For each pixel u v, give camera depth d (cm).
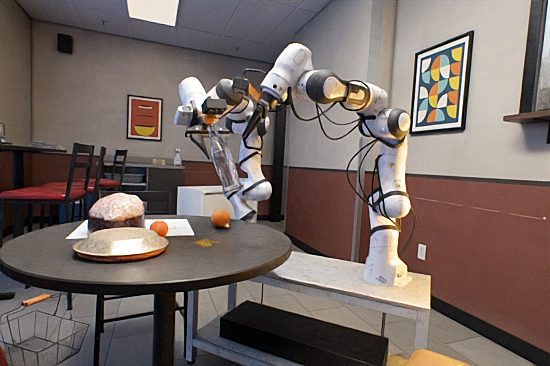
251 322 152.2
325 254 332.7
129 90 475.7
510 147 187.5
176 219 143.1
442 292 228.4
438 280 232.0
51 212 276.0
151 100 487.1
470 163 211.1
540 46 175.8
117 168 476.7
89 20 420.2
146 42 479.2
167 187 459.9
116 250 81.2
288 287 131.0
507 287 186.7
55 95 441.6
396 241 128.6
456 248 219.0
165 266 79.9
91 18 413.6
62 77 443.0
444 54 231.4
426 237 243.5
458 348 184.2
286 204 433.9
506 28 191.9
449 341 191.2
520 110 181.5
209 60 516.0
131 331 183.0
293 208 412.2
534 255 174.0
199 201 278.0
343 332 147.4
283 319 156.9
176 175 463.3
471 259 208.4
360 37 285.4
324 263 153.1
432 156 240.5
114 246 81.7
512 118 170.8
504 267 188.6
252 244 106.9
